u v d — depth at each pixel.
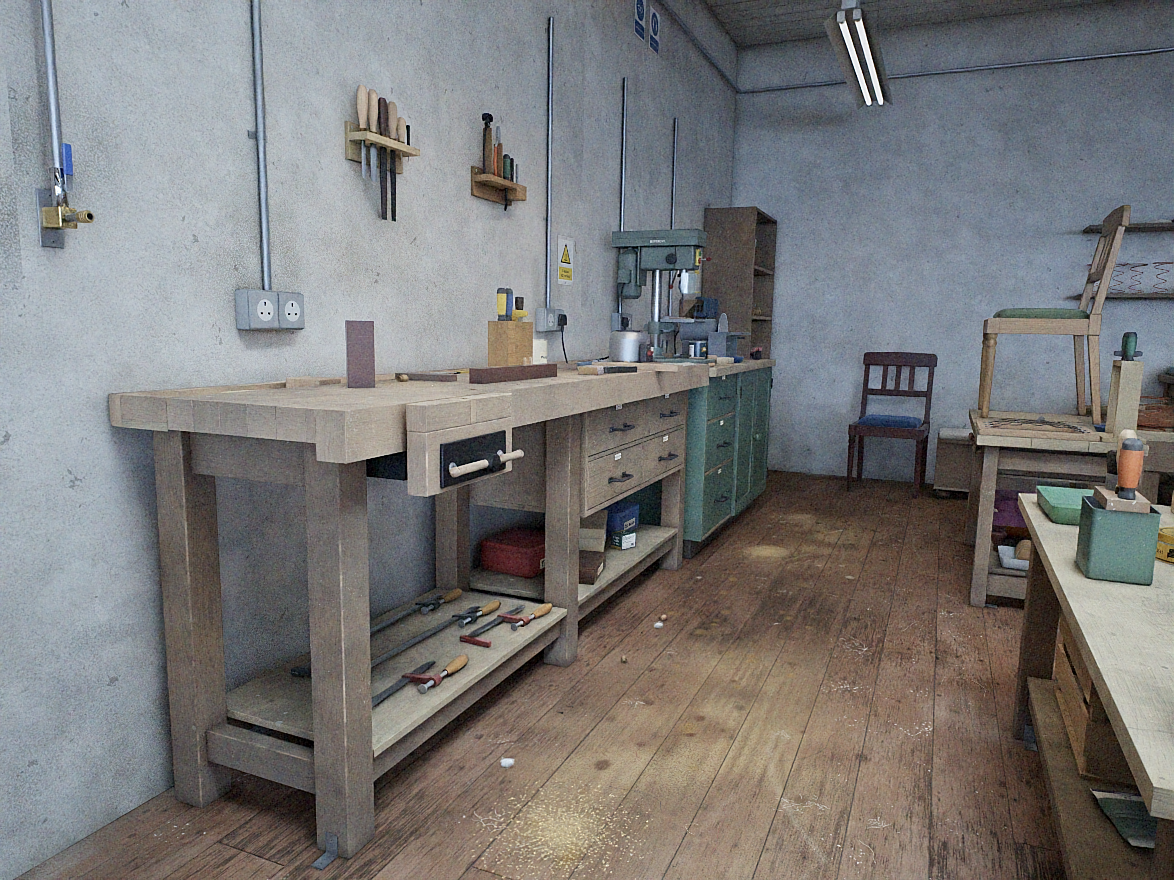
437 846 1.608
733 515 4.090
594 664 2.491
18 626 1.465
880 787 1.846
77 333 1.523
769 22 5.253
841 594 3.196
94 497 1.579
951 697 2.309
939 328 5.439
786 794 1.810
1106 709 0.944
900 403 5.599
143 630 1.701
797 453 5.926
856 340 5.661
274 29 1.899
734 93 5.727
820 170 5.612
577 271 3.544
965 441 4.943
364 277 2.258
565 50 3.277
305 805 1.737
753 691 2.325
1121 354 2.862
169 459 1.617
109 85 1.543
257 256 1.904
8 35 1.375
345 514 1.474
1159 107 4.809
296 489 2.079
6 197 1.391
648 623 2.844
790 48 5.588
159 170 1.654
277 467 1.531
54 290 1.478
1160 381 4.982
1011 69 5.084
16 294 1.418
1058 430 3.116
